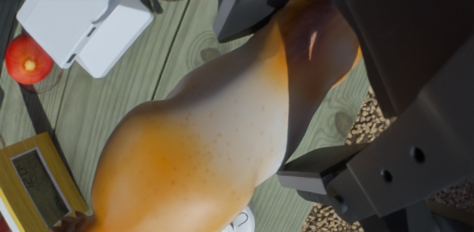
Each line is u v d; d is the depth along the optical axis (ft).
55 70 1.275
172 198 0.277
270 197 1.367
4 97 1.307
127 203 0.285
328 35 0.313
